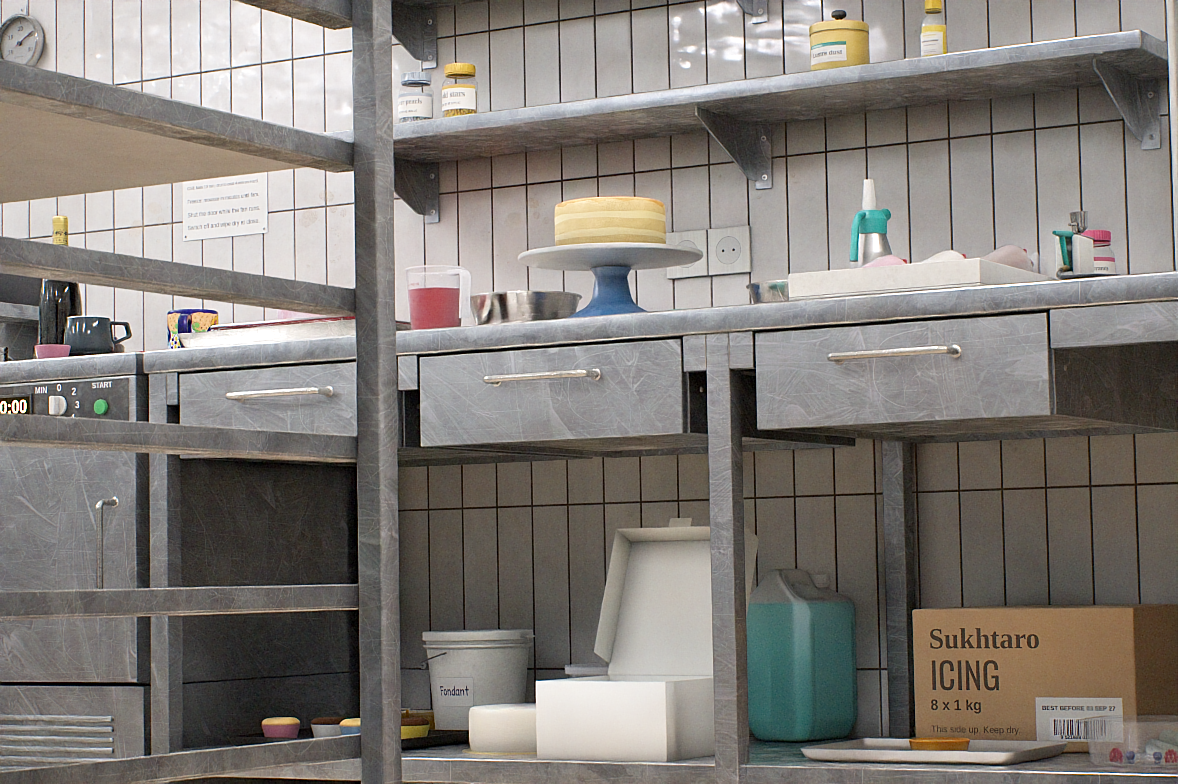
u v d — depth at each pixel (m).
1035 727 3.963
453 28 4.982
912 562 4.417
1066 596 4.303
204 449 1.851
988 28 4.426
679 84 4.724
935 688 4.049
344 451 1.998
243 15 5.243
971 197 4.425
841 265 4.542
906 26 4.502
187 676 4.509
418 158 4.925
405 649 4.965
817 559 4.536
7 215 5.539
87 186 2.122
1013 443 4.364
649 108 4.446
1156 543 4.231
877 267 3.751
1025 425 4.023
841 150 4.554
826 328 3.788
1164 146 4.258
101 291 5.395
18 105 1.746
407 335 4.152
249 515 4.683
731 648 3.837
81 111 1.772
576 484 4.792
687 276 4.686
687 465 4.676
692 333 3.893
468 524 4.907
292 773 4.234
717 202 4.672
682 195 4.710
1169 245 4.245
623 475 4.742
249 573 4.675
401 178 4.918
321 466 4.881
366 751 1.991
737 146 4.567
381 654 1.989
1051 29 4.367
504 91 4.916
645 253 4.107
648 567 4.280
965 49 4.444
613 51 4.799
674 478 4.688
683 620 4.202
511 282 4.886
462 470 4.921
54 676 4.490
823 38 4.349
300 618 4.800
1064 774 3.571
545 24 4.877
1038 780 3.590
